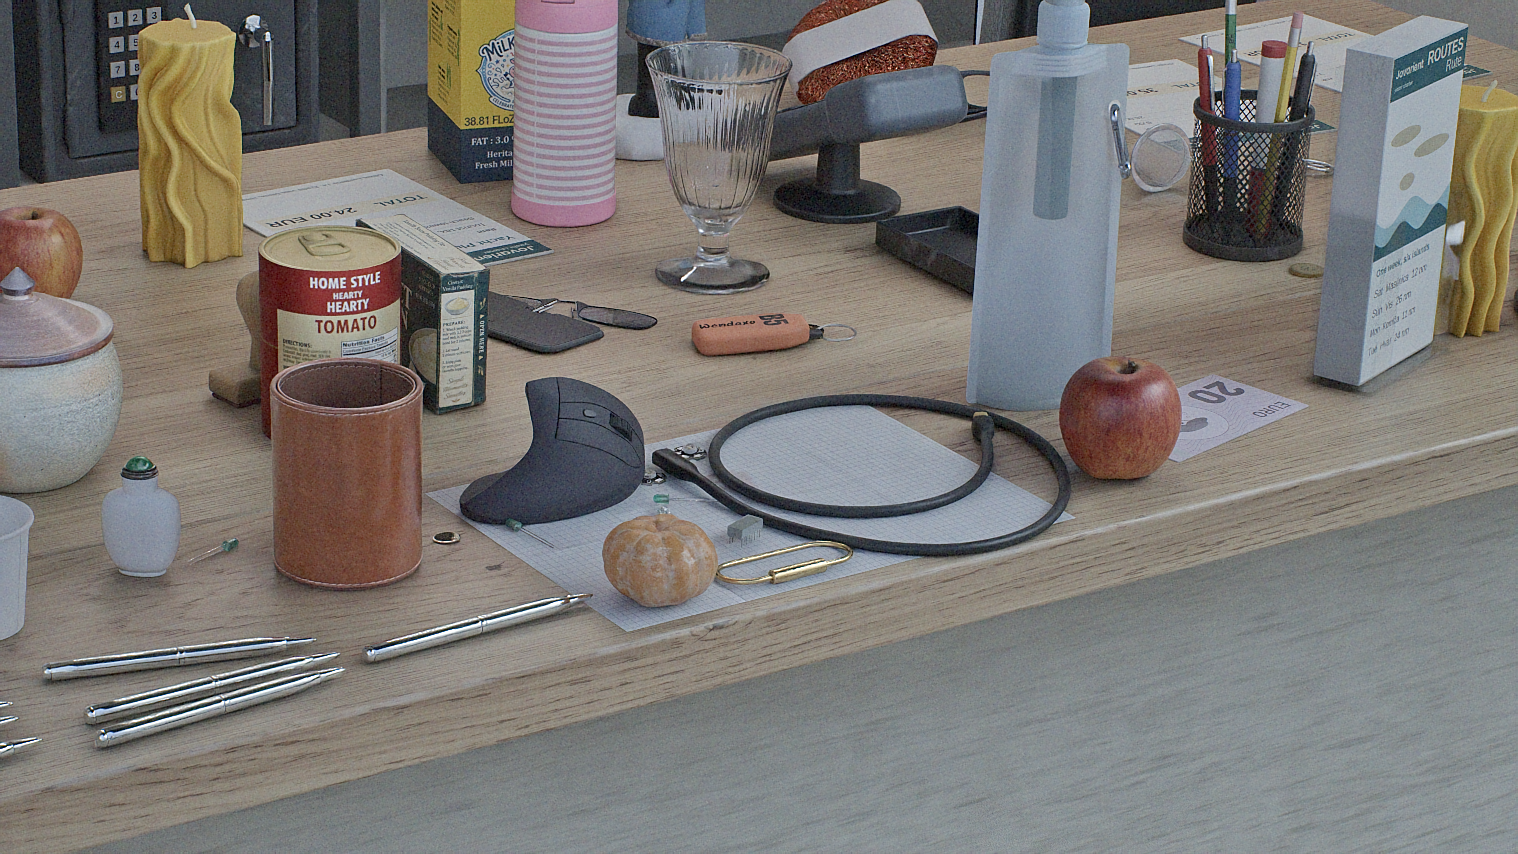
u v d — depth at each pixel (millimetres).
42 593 1832
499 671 1765
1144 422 1991
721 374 2162
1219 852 2291
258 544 1900
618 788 1991
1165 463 2053
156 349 2168
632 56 5135
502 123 2487
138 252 2333
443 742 1756
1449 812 2407
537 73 2375
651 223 2427
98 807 1656
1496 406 2157
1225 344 2243
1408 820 2386
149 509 1837
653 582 1817
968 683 2116
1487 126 2219
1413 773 2373
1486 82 2829
